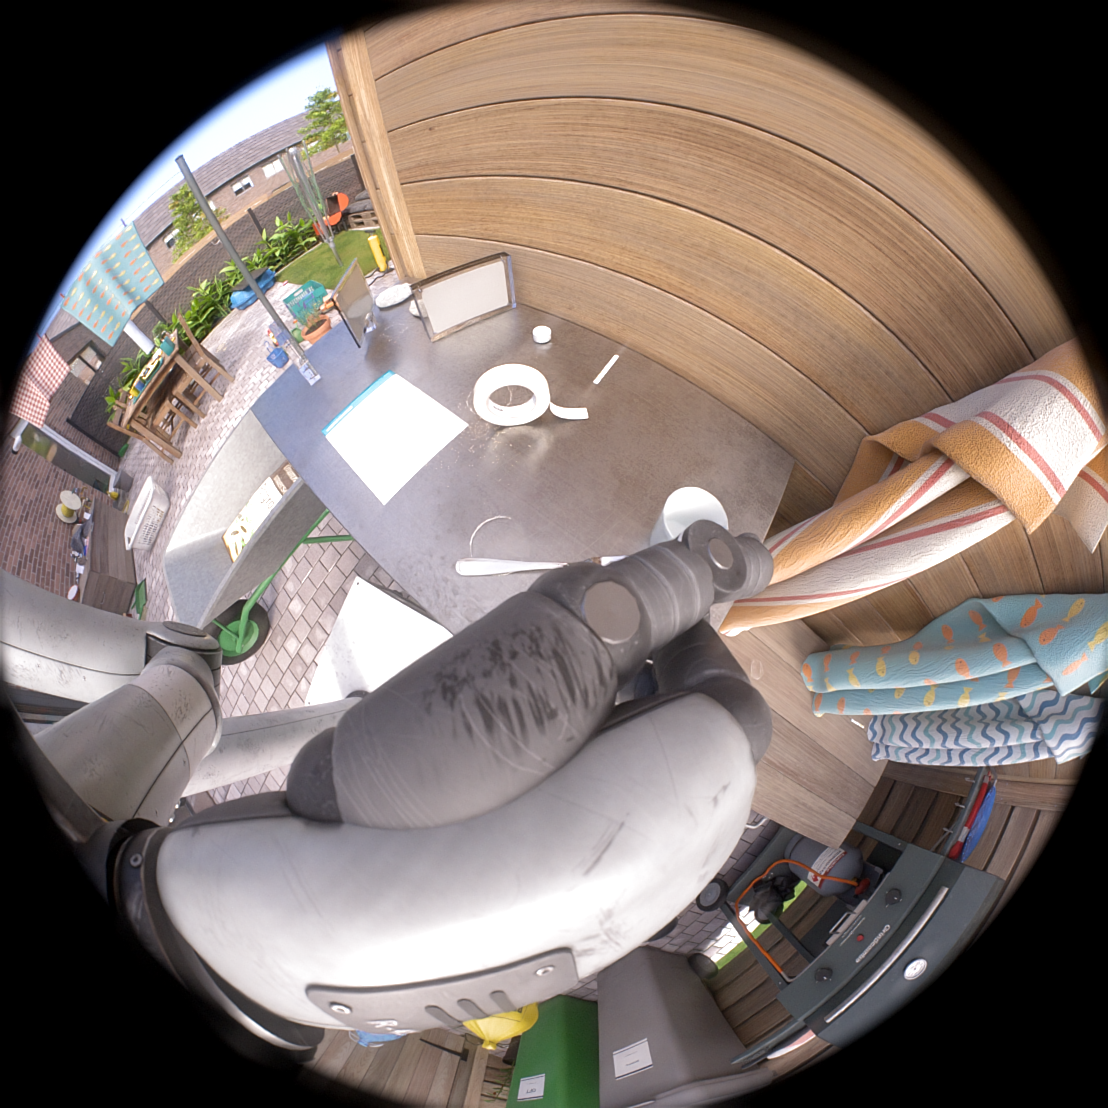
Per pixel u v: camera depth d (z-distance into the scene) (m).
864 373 0.212
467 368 0.418
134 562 1.238
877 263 0.107
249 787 0.920
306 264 2.331
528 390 0.404
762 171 0.104
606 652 0.054
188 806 0.773
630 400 0.400
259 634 1.076
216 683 0.199
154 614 1.134
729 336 0.310
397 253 0.463
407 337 0.447
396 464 0.375
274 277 2.247
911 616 0.371
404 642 0.875
